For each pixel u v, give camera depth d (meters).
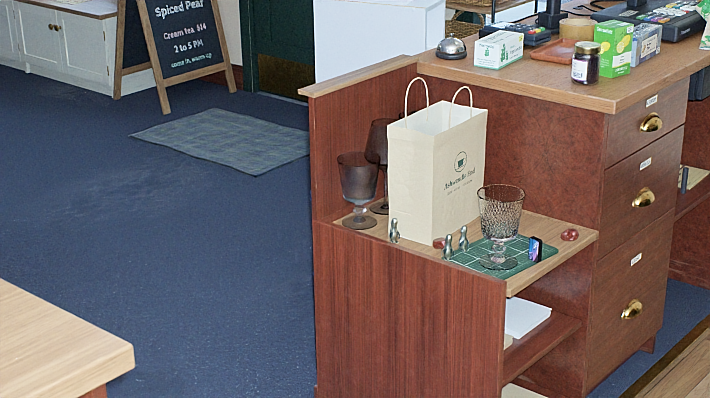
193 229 4.076
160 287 3.636
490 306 2.368
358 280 2.618
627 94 2.518
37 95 5.707
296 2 5.330
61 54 5.792
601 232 2.660
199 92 5.722
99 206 4.295
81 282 3.678
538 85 2.596
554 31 3.038
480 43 2.727
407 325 2.556
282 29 5.451
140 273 3.736
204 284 3.653
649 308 3.038
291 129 5.108
